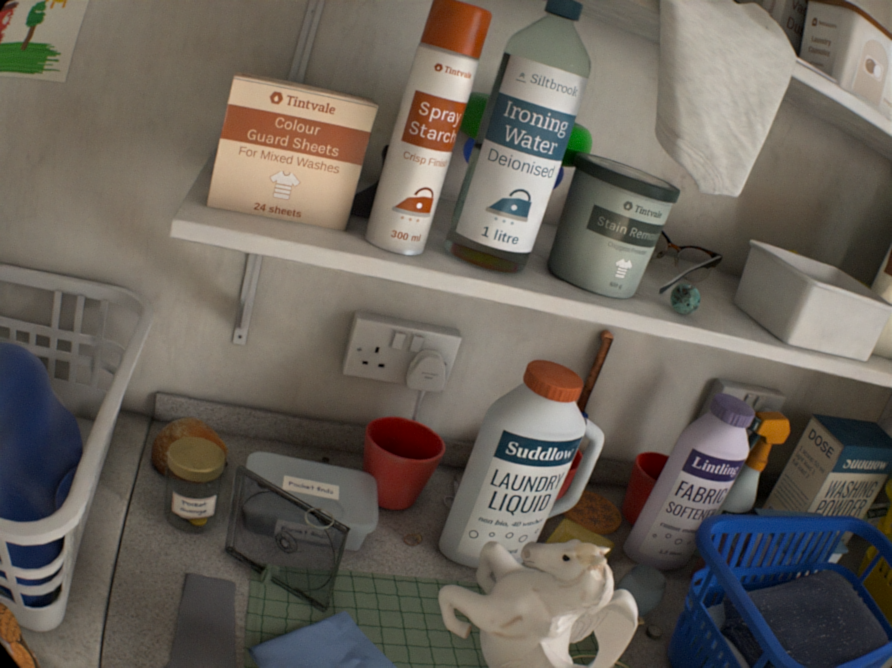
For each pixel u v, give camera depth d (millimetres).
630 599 533
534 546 518
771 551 851
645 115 927
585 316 695
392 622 770
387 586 822
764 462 992
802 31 751
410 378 975
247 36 792
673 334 724
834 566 896
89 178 824
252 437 1019
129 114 801
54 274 849
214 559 773
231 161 620
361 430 1045
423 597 822
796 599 790
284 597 755
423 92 605
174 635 648
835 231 1067
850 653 679
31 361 720
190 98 810
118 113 797
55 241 848
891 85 662
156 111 808
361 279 957
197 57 790
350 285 958
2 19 676
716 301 862
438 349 990
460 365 1043
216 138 839
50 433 737
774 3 746
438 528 956
